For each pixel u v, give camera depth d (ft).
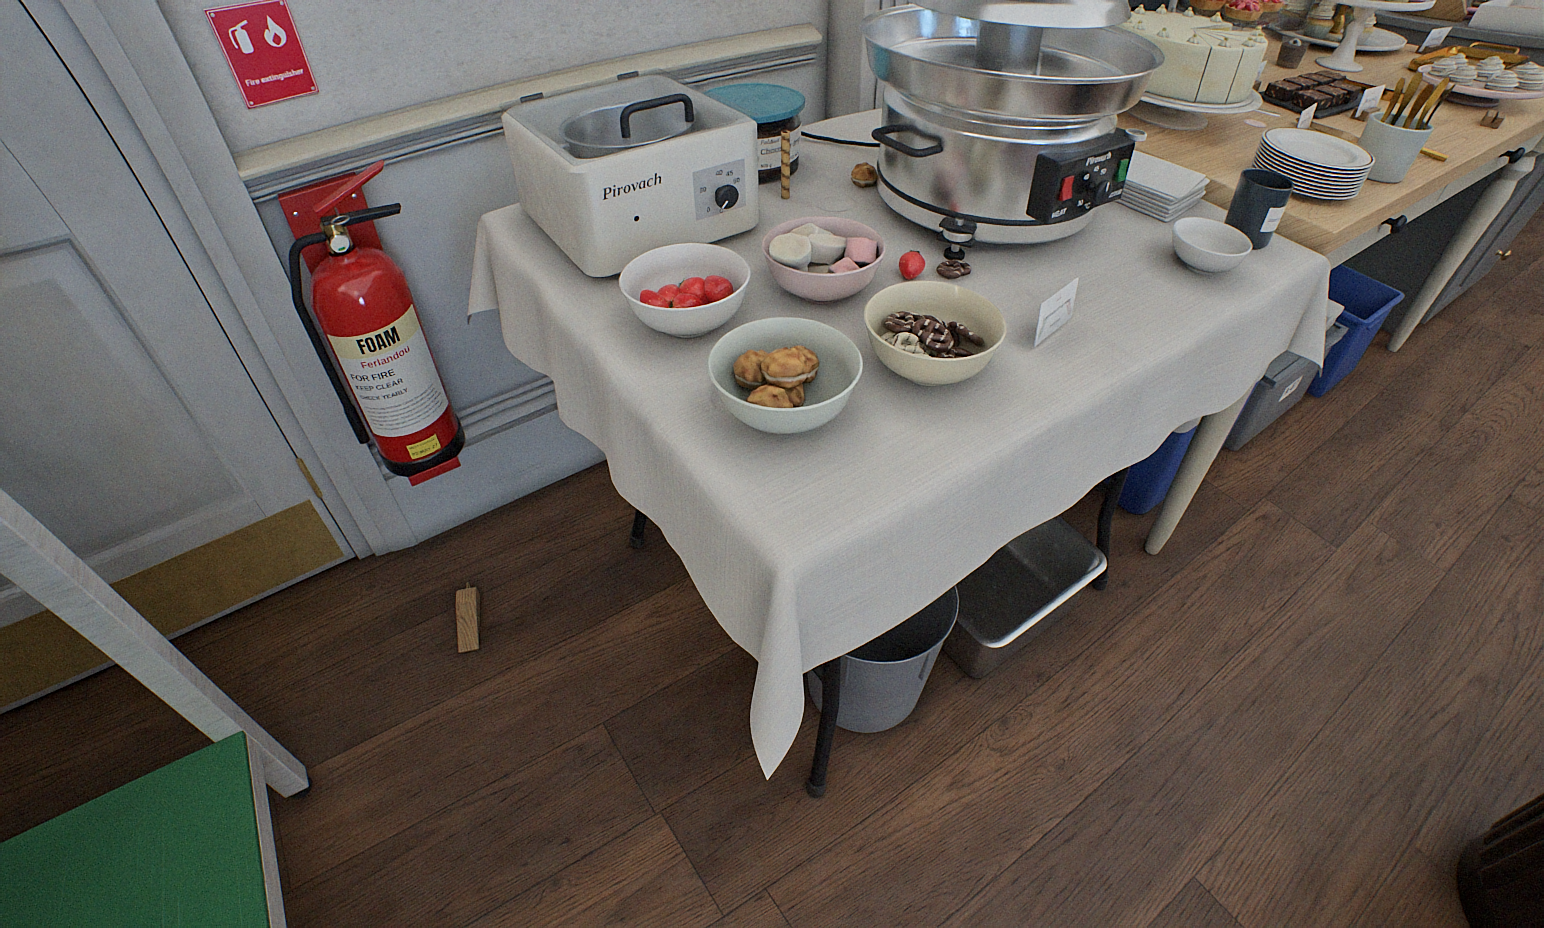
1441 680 4.090
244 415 3.904
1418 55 5.433
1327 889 3.296
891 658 4.348
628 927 3.289
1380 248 6.629
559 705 4.149
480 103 3.628
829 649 2.179
